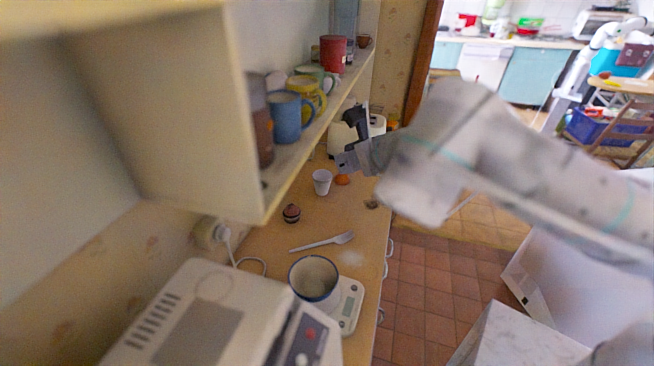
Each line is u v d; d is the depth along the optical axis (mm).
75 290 429
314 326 476
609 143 2290
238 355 391
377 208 1068
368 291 793
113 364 381
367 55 1263
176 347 398
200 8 273
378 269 851
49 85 341
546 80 3747
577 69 2565
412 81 1480
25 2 130
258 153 509
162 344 401
